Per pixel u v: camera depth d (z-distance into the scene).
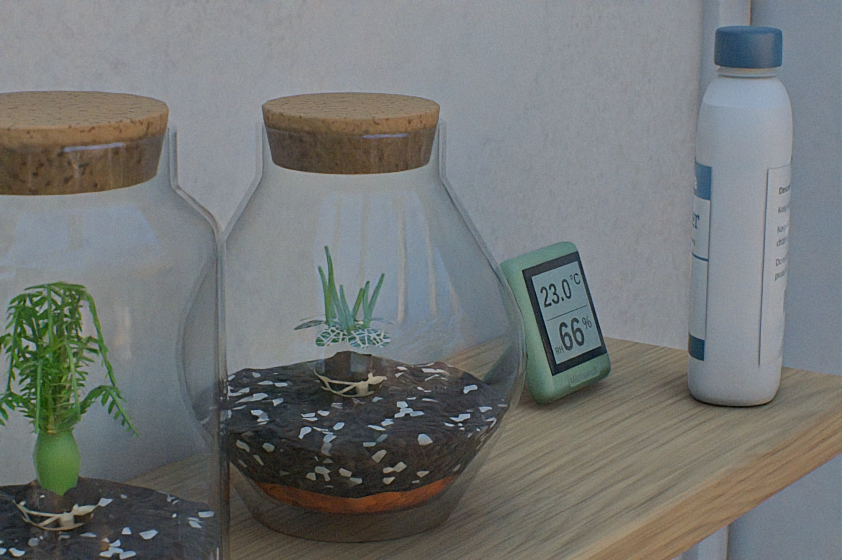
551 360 1.058
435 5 1.110
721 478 0.964
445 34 1.121
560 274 1.081
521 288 1.055
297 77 1.018
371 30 1.064
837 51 1.383
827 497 1.447
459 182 1.152
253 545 0.866
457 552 0.860
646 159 1.333
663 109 1.343
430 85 1.116
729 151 1.034
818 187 1.410
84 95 0.749
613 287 1.318
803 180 1.416
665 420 1.044
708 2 1.368
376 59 1.071
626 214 1.320
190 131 0.957
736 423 1.040
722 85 1.047
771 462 1.009
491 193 1.182
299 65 1.018
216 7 0.960
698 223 1.053
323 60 1.034
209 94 0.964
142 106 0.723
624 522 0.897
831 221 1.408
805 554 1.466
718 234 1.045
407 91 1.099
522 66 1.192
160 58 0.933
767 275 1.048
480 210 1.174
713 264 1.050
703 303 1.057
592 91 1.263
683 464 0.975
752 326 1.052
